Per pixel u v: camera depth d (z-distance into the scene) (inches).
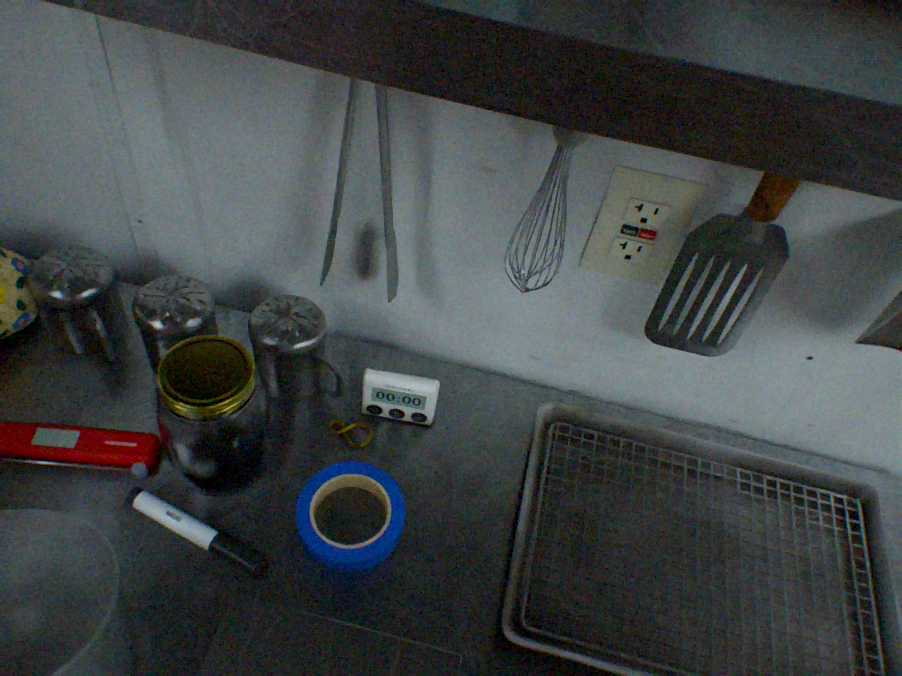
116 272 34.36
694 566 27.45
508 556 27.50
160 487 27.67
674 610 26.96
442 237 28.41
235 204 29.55
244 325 32.57
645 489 29.13
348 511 27.86
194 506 27.37
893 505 30.69
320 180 27.68
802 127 10.76
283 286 32.55
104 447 27.67
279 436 29.45
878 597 27.66
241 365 24.50
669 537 27.95
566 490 29.35
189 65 25.31
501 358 32.91
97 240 32.99
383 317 32.61
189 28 11.73
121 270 34.17
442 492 28.75
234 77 25.25
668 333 27.36
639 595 27.14
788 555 28.77
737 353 29.57
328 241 27.51
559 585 26.47
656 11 11.15
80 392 29.72
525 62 10.91
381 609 25.85
